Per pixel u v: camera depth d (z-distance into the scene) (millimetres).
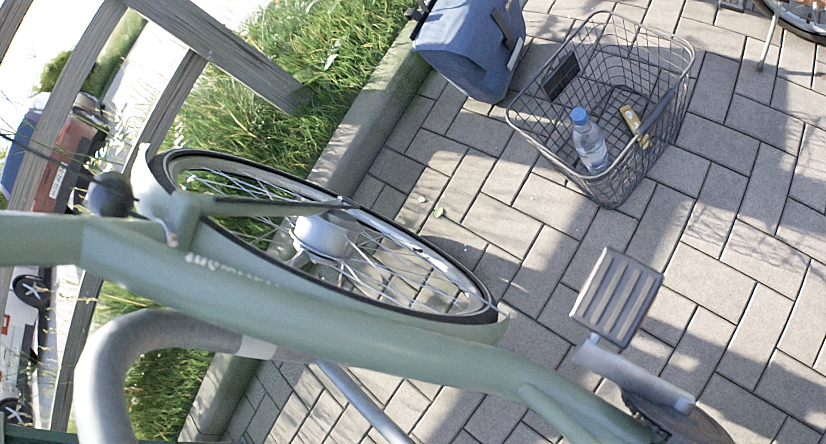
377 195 1224
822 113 580
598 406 428
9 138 233
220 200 409
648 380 396
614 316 389
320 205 609
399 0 1323
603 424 411
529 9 1150
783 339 531
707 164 730
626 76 903
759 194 643
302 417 1092
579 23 1031
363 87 1283
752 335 573
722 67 757
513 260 921
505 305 895
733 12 766
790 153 618
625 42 931
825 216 539
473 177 1058
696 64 800
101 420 204
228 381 1211
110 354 271
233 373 1214
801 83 625
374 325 389
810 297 519
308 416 1085
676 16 862
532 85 1051
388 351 384
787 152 624
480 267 961
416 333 413
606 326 392
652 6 912
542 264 880
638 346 703
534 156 979
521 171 986
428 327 459
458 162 1102
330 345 360
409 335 404
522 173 982
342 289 449
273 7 1987
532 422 764
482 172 1049
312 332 353
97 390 225
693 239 707
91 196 356
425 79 1283
